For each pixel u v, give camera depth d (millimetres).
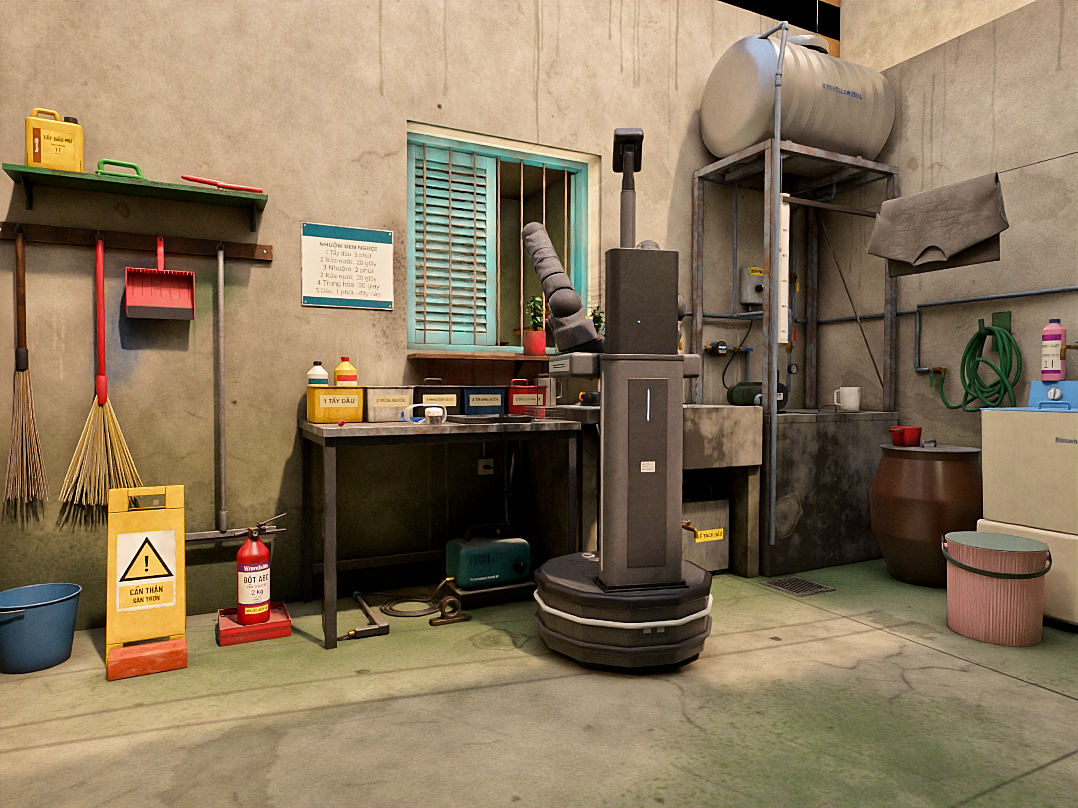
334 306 2828
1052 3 2935
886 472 3111
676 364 2132
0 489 2345
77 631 2453
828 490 3334
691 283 3673
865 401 3776
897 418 3553
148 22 2505
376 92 2887
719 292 3762
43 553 2405
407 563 3004
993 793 1489
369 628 2400
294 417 2773
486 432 2531
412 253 3151
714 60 3703
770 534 3151
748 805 1444
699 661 2200
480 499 3152
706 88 3533
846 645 2340
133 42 2486
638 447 2110
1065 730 1764
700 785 1516
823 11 4065
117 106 2469
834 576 3193
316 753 1644
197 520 2623
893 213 3205
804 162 3514
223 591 2671
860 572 3263
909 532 2988
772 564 3178
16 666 2083
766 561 3174
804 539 3269
